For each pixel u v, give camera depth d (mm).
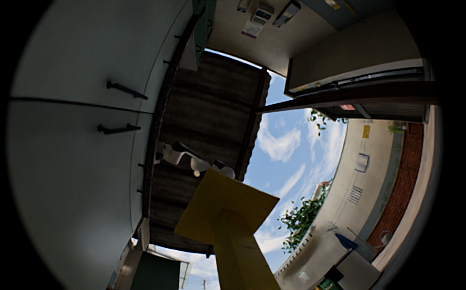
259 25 1065
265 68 2146
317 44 1070
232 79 2290
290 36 1174
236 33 1449
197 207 436
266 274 195
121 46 182
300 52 1390
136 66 275
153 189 2303
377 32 283
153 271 1467
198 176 2311
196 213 439
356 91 483
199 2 517
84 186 161
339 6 433
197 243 2629
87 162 173
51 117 72
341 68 767
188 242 2584
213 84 2233
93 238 155
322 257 2002
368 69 504
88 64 119
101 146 219
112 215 270
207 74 2195
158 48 348
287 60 1708
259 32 1302
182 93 2199
